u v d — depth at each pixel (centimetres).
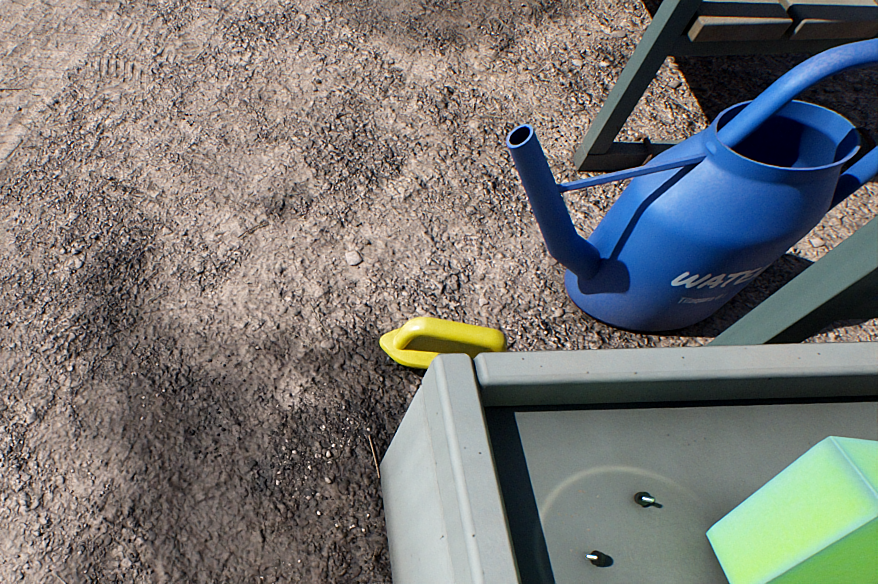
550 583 39.4
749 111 51.4
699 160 55.4
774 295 49.9
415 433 48.3
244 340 72.6
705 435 44.2
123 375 70.4
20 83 95.5
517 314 73.9
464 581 37.0
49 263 78.4
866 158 59.7
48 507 63.0
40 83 95.5
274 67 96.8
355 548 60.7
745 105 56.3
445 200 83.1
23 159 87.5
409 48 99.1
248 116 91.5
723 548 38.8
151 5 105.3
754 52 69.6
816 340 71.9
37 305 75.2
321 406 68.3
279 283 76.6
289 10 104.4
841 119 55.1
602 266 67.4
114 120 91.4
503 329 73.0
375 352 71.6
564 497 42.1
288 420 67.5
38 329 73.5
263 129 90.1
